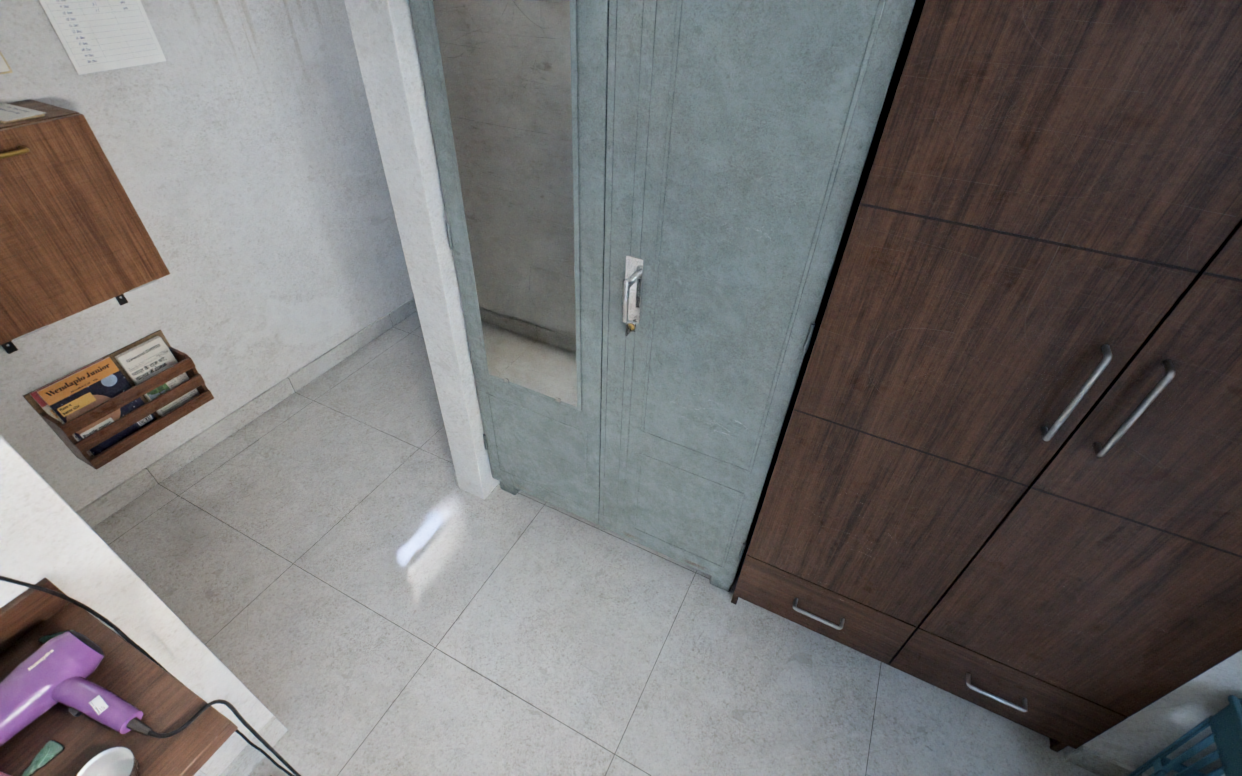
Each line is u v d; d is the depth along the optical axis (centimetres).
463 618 172.1
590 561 188.8
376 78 119.1
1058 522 108.4
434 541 192.6
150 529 192.4
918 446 112.8
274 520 196.9
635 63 97.0
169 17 167.3
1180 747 129.2
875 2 77.8
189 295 197.2
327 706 151.9
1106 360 85.3
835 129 88.9
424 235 140.1
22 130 130.3
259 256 215.4
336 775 139.9
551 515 202.6
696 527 164.6
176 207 184.8
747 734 150.2
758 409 128.6
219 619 169.2
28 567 84.1
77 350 173.0
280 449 222.5
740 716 153.5
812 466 128.5
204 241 195.9
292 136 212.0
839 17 80.5
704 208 106.6
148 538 189.7
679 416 141.5
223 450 221.1
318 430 231.3
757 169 97.9
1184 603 106.1
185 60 174.2
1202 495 93.5
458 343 162.1
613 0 92.9
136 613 101.4
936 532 123.2
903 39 78.7
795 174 95.6
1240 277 75.4
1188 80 67.2
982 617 131.3
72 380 172.3
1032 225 82.7
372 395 248.9
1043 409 97.3
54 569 87.3
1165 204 74.6
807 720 153.3
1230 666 111.5
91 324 174.1
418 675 158.8
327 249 241.4
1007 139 78.2
